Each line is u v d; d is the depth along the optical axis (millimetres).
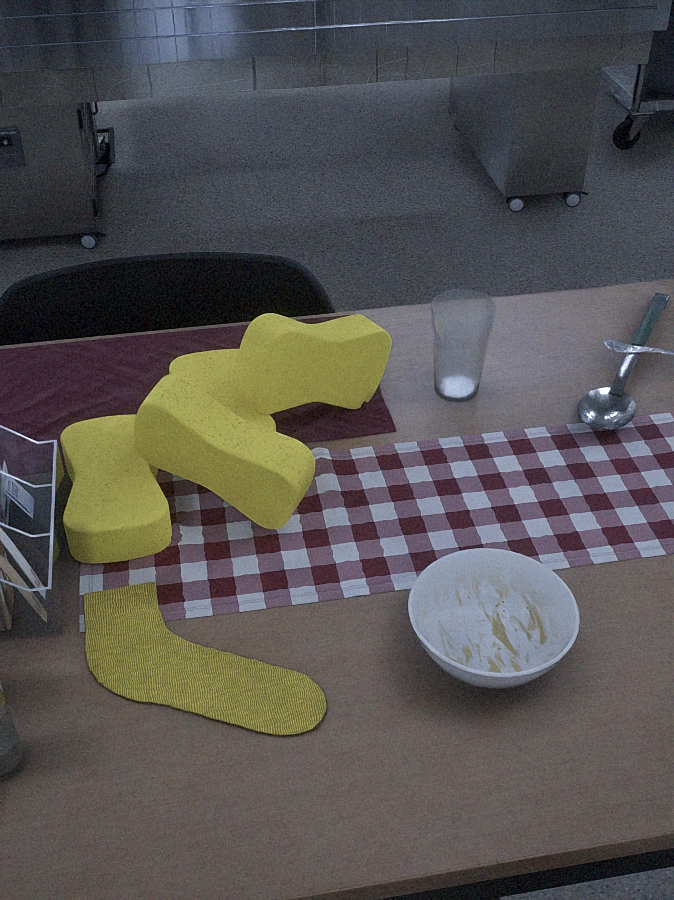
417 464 1169
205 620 995
